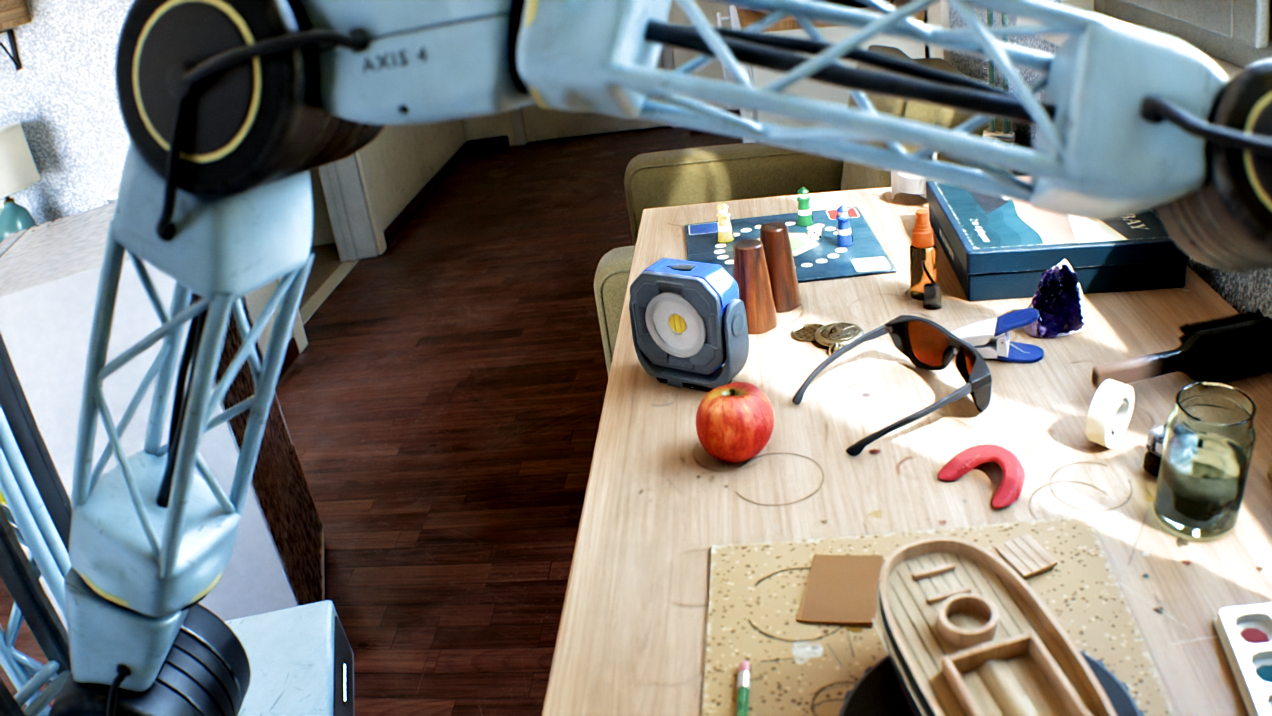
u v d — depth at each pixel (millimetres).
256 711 778
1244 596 573
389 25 377
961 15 340
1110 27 326
